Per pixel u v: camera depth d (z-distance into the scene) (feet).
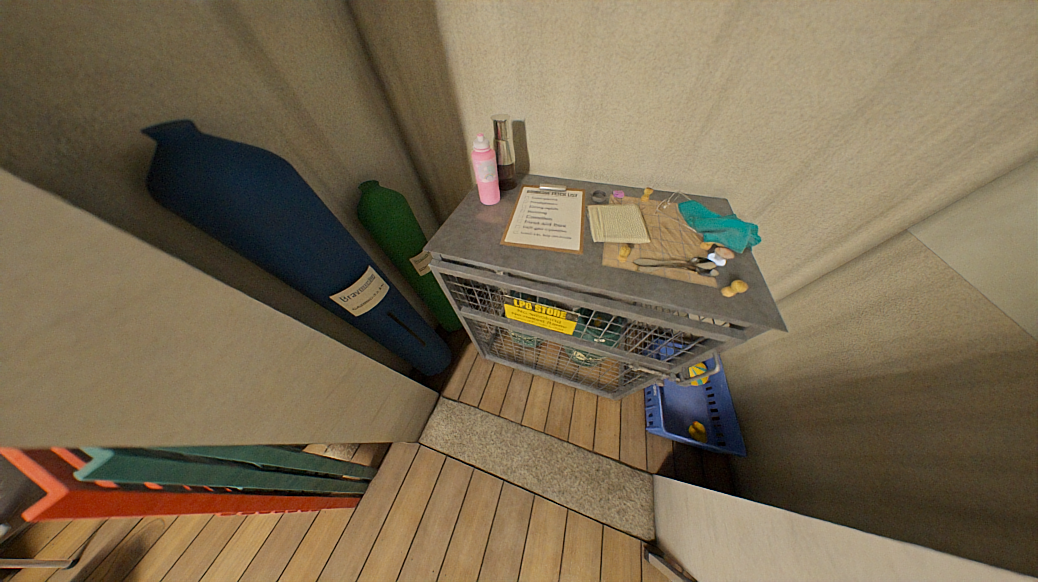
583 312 3.661
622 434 3.462
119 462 1.174
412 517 2.966
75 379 0.834
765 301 1.486
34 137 0.990
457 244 1.922
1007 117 1.422
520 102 2.161
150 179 1.114
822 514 2.136
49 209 0.732
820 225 2.205
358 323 2.249
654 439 3.413
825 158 1.822
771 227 2.356
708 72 1.652
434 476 3.216
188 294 1.042
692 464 3.220
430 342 3.321
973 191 1.715
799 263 2.567
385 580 2.648
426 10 1.852
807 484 2.298
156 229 1.327
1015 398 1.391
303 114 1.857
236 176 1.183
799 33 1.412
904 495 1.708
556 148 2.390
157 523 3.001
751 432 3.009
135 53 1.157
